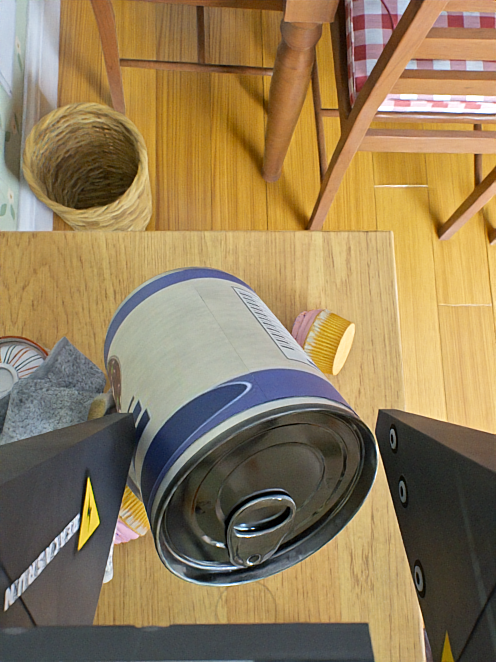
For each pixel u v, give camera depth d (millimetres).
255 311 198
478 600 94
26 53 1204
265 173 1332
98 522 131
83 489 121
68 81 1383
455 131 942
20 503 90
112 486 145
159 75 1401
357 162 1392
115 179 1338
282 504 173
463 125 1428
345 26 940
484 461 94
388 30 891
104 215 1068
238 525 173
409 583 514
